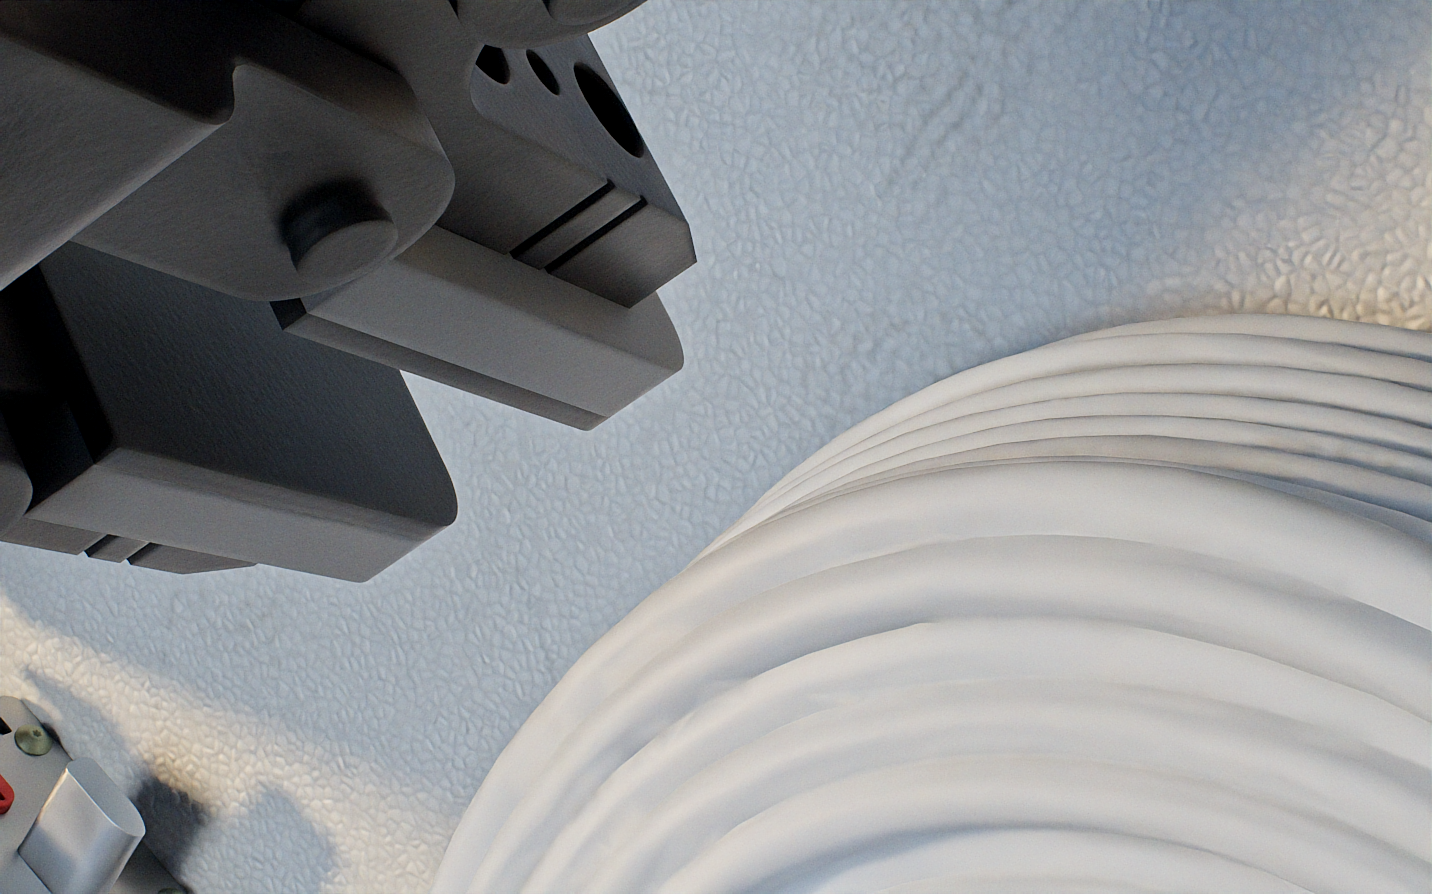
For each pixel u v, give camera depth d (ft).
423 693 1.074
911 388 0.932
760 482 0.972
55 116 0.342
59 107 0.341
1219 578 0.682
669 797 0.785
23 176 0.350
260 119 0.397
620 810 0.796
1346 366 0.784
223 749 1.137
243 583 1.114
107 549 0.540
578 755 0.803
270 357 0.546
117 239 0.408
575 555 1.021
